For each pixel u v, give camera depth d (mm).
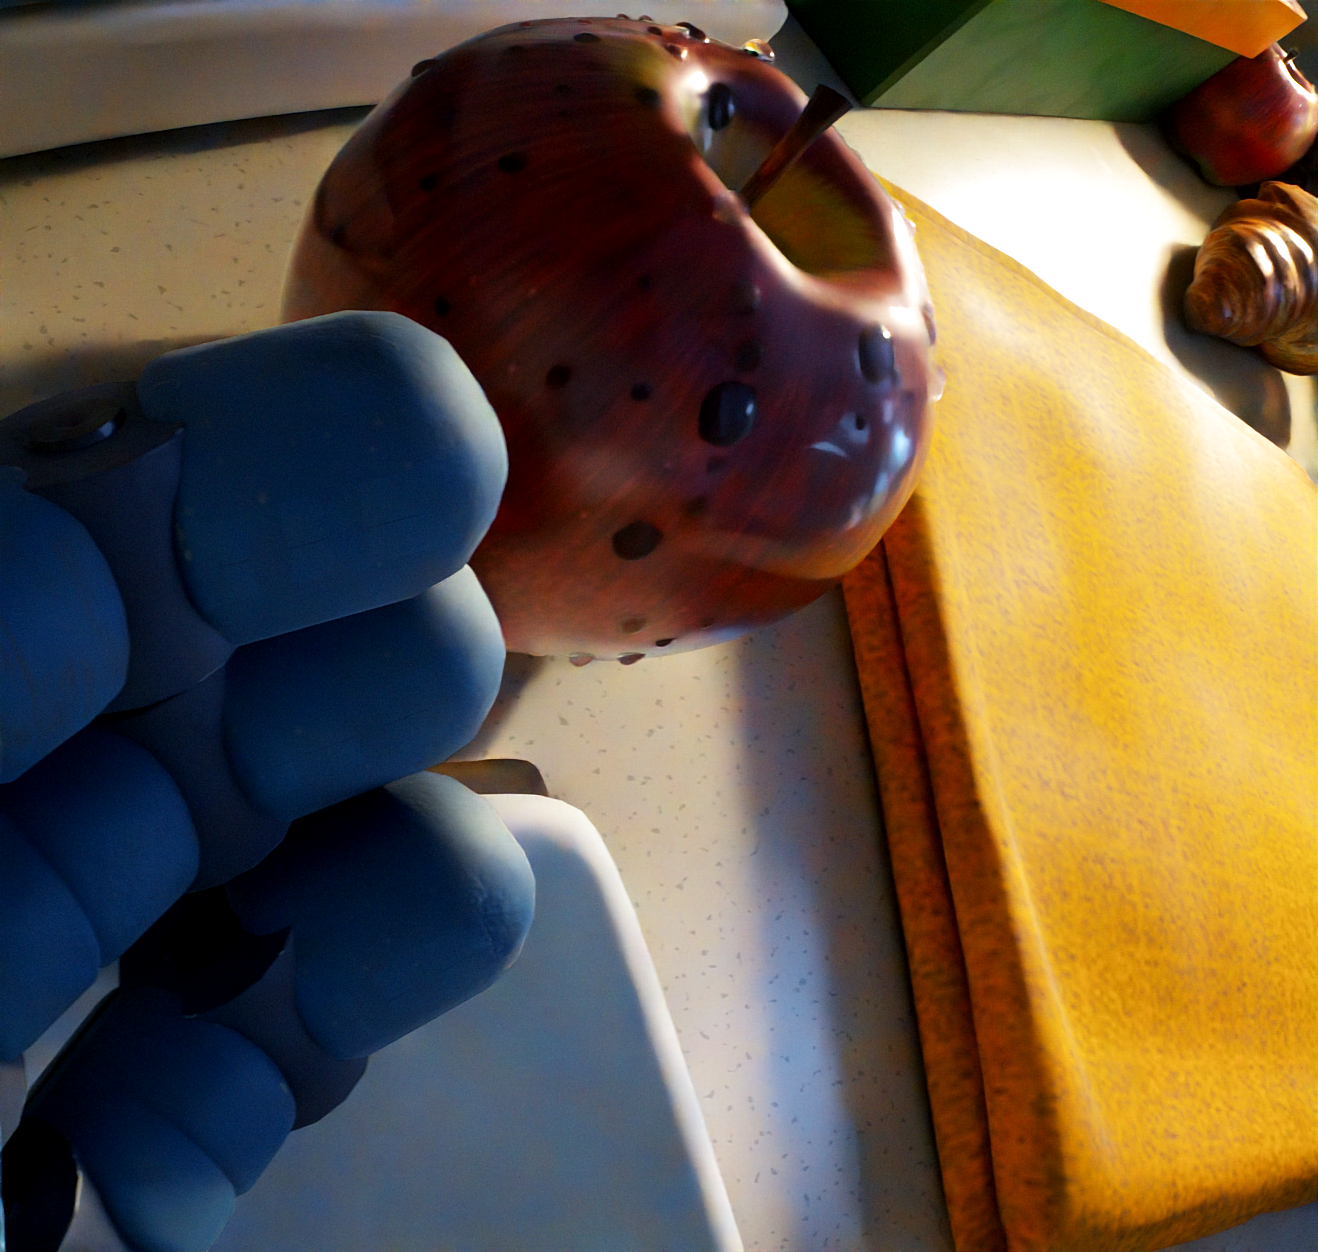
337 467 58
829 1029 182
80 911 61
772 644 210
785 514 132
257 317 172
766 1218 161
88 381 151
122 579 55
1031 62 360
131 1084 67
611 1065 101
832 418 129
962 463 244
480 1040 105
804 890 191
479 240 120
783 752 200
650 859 175
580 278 118
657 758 184
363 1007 75
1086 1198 171
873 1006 189
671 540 130
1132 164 473
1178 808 240
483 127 122
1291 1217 239
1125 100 460
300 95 177
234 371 58
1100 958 206
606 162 120
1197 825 243
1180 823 238
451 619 73
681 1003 168
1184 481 315
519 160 119
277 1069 73
